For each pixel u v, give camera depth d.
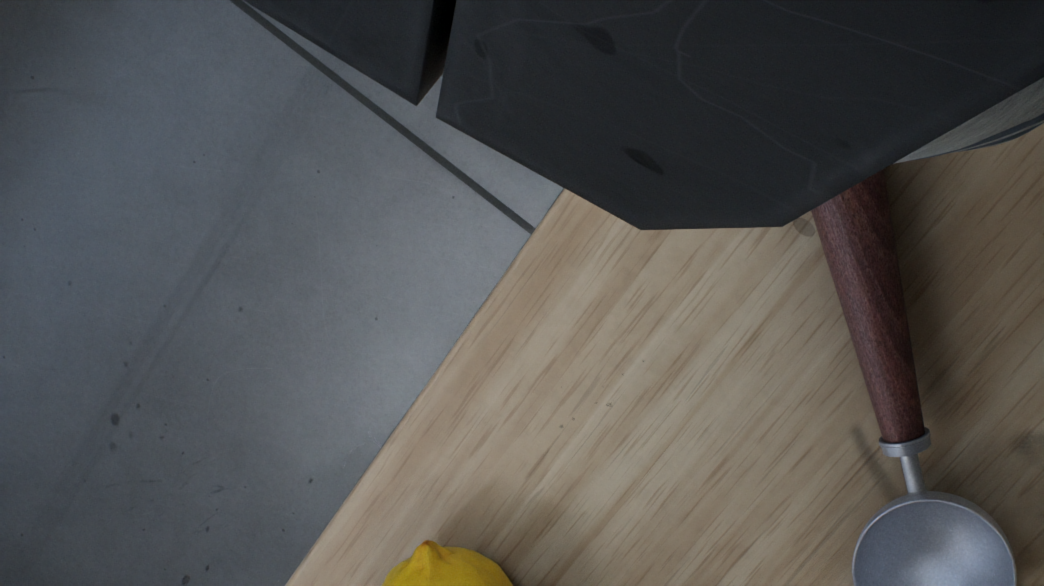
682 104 0.054
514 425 0.501
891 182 0.440
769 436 0.475
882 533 0.464
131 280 1.601
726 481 0.484
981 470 0.458
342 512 0.532
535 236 0.479
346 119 1.471
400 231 1.490
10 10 1.547
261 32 1.470
